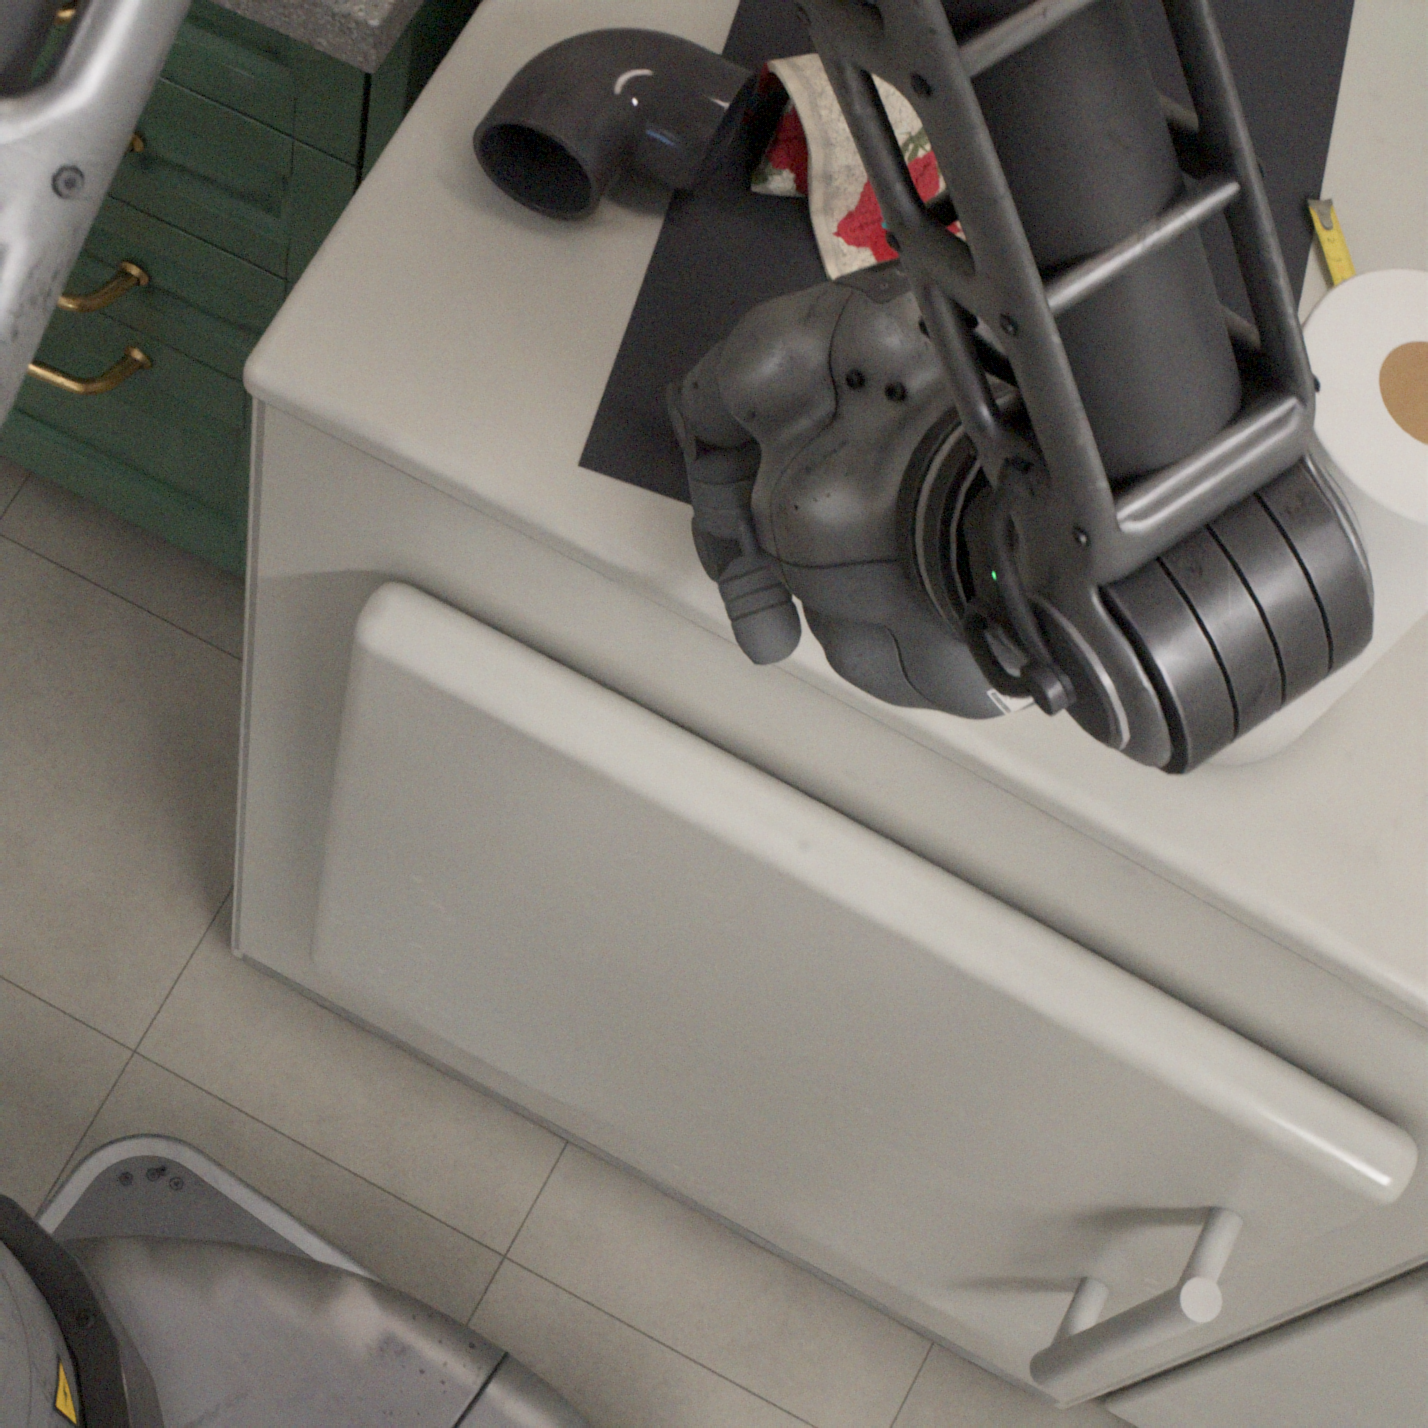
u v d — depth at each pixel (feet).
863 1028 4.115
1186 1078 3.627
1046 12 1.677
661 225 3.562
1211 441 1.947
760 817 3.740
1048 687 2.139
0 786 6.533
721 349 2.780
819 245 3.529
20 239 1.457
